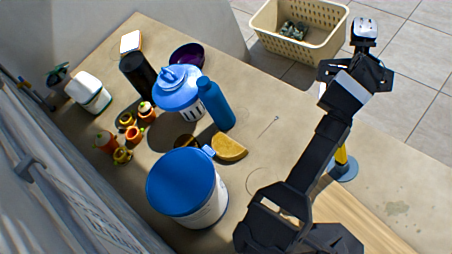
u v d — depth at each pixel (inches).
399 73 90.14
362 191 41.31
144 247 32.17
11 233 12.34
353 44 28.22
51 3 61.50
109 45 70.20
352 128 45.83
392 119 84.23
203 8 86.55
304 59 97.75
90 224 23.17
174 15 81.68
